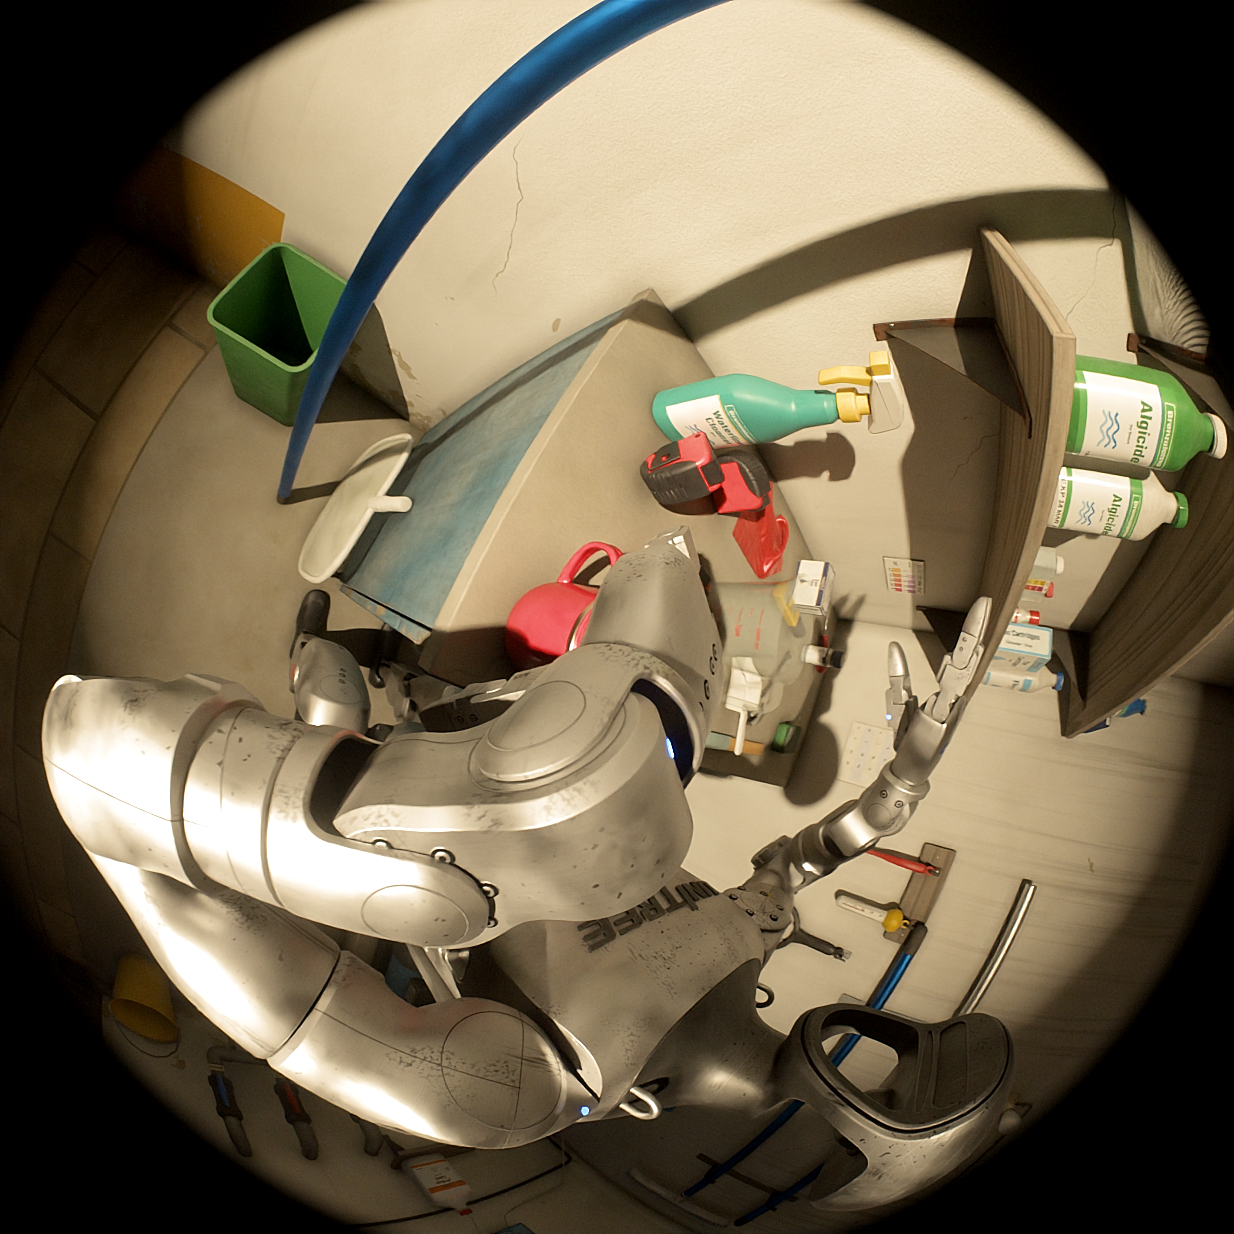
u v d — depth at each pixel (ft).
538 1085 0.264
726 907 0.758
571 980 0.441
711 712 0.523
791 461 2.022
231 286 1.032
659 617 0.455
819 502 2.229
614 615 0.474
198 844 0.182
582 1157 1.842
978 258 0.559
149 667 1.807
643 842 0.263
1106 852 1.076
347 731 0.327
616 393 1.283
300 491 2.647
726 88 0.418
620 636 0.444
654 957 0.523
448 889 0.240
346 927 0.225
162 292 1.110
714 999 0.485
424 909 0.230
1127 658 0.977
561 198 0.994
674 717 0.428
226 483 2.163
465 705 0.557
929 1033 0.311
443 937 0.240
